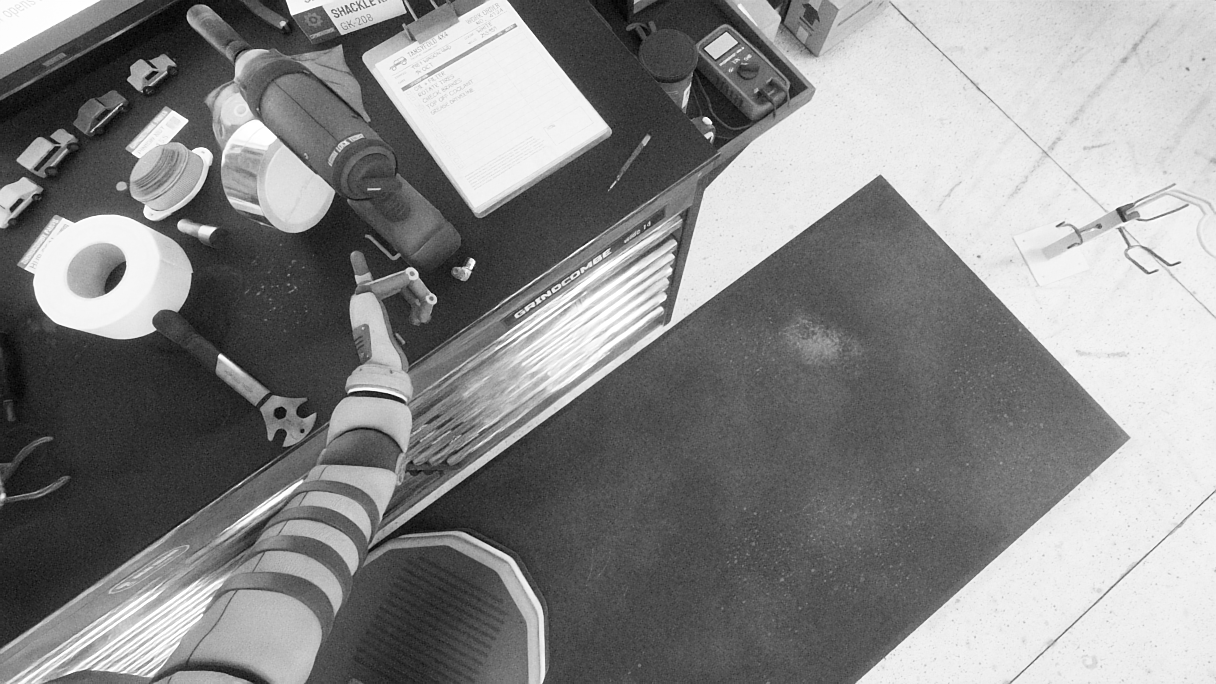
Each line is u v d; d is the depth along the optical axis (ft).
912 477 5.615
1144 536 5.503
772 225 6.248
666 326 5.987
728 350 5.910
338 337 2.342
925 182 6.366
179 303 2.355
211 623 1.067
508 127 2.507
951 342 5.928
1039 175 6.385
